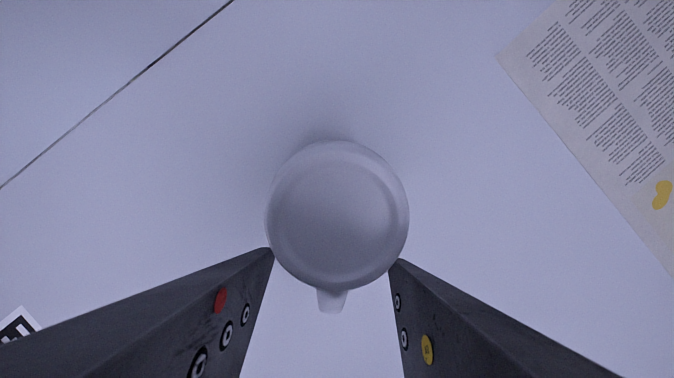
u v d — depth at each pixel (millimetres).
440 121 180
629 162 184
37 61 128
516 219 187
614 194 186
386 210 84
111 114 177
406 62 176
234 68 176
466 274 190
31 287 188
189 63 175
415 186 184
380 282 190
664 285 193
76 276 187
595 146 183
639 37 176
